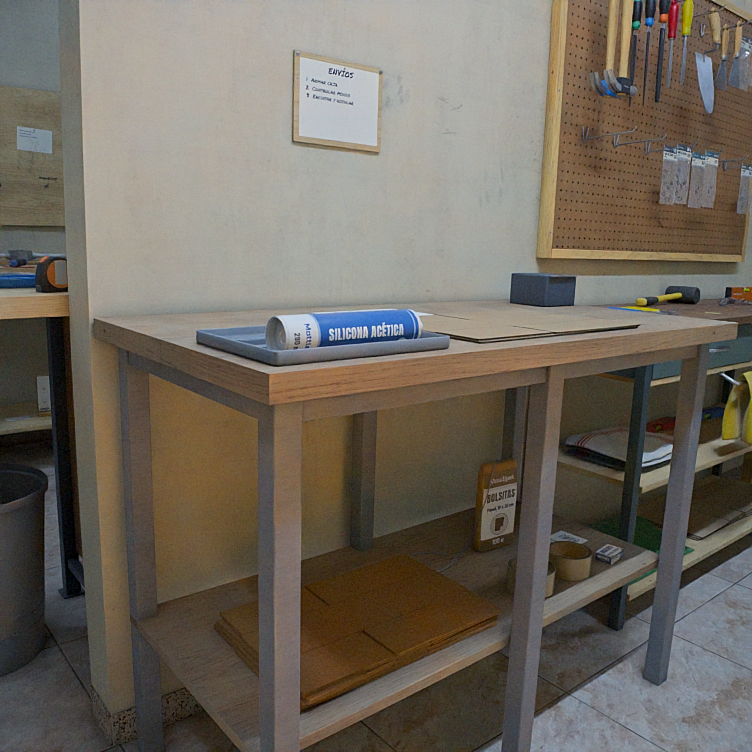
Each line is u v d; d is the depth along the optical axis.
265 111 1.342
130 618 1.296
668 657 1.608
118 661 1.336
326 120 1.425
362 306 1.535
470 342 1.032
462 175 1.699
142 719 1.307
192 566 1.406
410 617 1.257
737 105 2.469
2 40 2.962
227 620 1.228
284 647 0.876
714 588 2.079
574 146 1.915
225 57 1.273
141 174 1.213
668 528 1.547
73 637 1.726
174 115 1.232
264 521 0.852
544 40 1.807
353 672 1.090
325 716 1.028
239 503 1.452
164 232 1.257
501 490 1.595
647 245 2.231
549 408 1.145
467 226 1.739
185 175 1.264
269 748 0.904
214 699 1.057
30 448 3.227
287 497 0.841
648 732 1.443
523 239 1.880
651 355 1.340
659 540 2.111
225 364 0.827
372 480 1.575
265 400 0.761
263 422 0.830
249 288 1.385
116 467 1.272
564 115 1.867
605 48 1.934
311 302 1.483
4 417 2.992
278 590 0.855
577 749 1.391
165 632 1.234
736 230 2.613
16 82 3.026
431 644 1.199
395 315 0.921
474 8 1.636
